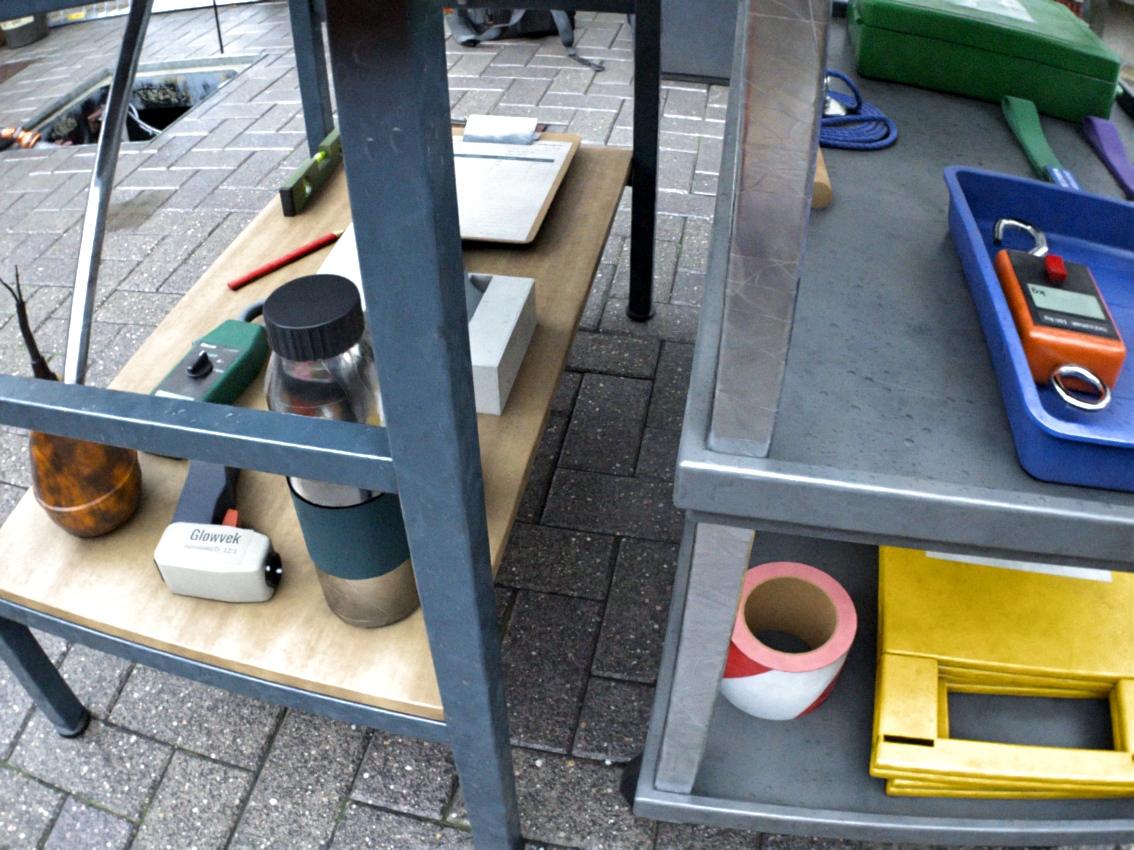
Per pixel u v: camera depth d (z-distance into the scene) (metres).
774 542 0.842
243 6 3.166
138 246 1.679
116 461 0.696
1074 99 0.786
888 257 0.579
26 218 1.845
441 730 0.618
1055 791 0.597
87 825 0.787
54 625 0.685
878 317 0.525
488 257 1.039
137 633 0.651
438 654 0.546
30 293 1.579
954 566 0.742
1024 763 0.588
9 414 0.501
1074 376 0.447
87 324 0.510
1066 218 0.587
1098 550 0.374
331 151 1.222
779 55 0.283
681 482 0.407
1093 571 0.722
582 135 1.961
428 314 0.376
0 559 0.704
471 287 0.905
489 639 0.547
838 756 0.667
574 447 1.200
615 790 0.834
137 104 2.769
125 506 0.714
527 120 1.246
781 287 0.344
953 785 0.610
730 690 0.705
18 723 0.875
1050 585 0.716
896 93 0.828
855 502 0.391
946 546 0.405
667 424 1.231
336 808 0.822
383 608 0.640
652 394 1.284
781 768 0.664
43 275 1.626
